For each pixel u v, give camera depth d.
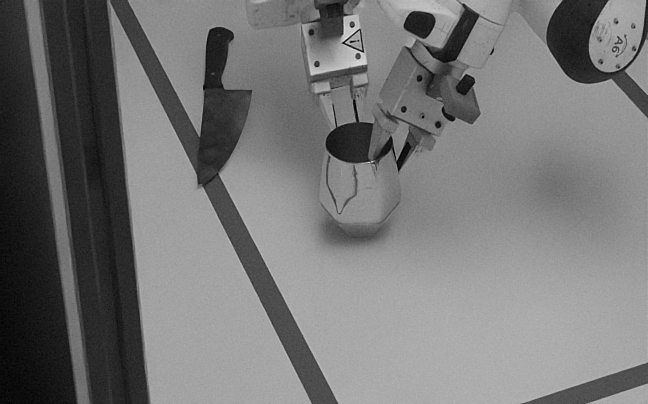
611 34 1.456
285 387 1.421
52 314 0.750
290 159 1.715
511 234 1.595
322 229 1.611
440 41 1.502
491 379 1.422
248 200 1.656
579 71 1.481
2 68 0.754
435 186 1.666
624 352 1.447
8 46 0.706
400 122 1.768
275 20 1.668
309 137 1.749
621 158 1.699
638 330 1.471
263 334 1.481
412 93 1.540
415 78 1.533
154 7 2.000
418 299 1.516
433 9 1.492
